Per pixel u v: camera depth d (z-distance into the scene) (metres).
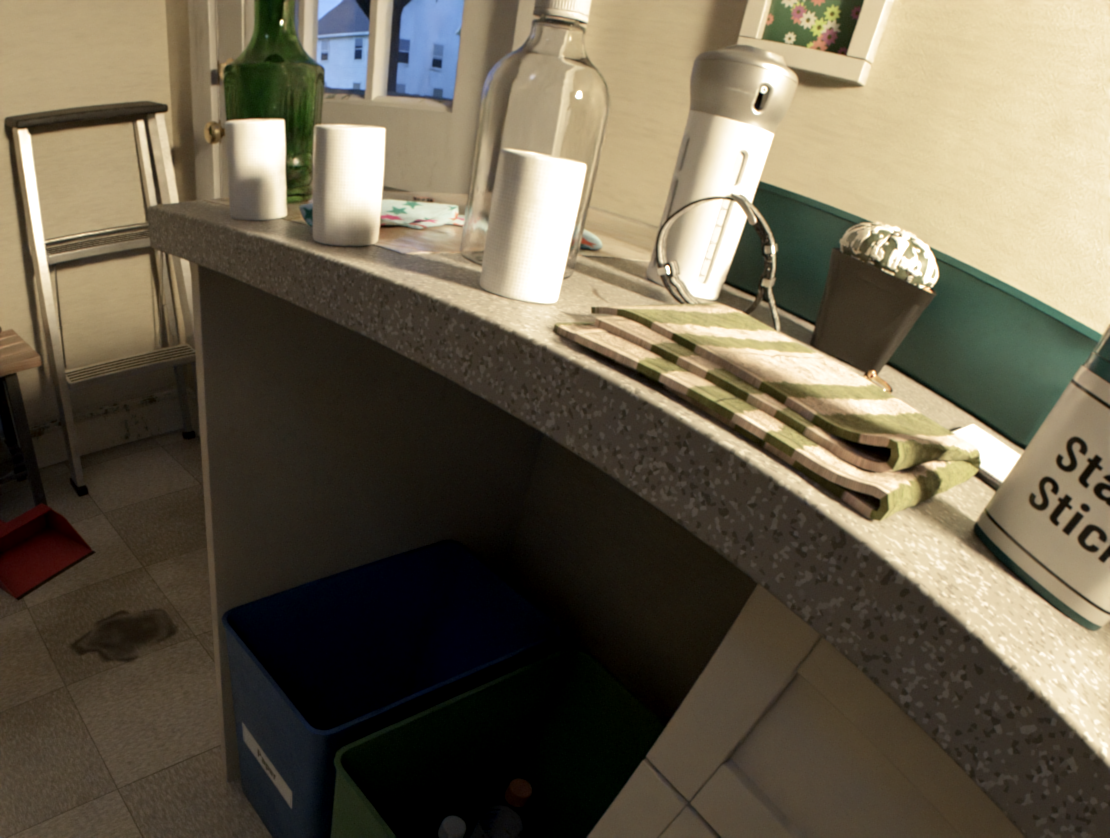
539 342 0.247
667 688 0.928
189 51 1.091
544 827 1.088
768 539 0.198
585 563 0.974
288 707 0.804
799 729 0.257
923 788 0.203
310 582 0.940
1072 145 0.216
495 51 0.602
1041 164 0.242
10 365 1.382
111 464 1.932
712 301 0.349
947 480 0.193
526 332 0.253
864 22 0.276
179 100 1.229
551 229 0.253
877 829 0.234
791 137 0.405
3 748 1.283
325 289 0.348
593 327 0.258
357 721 0.788
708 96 0.246
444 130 0.751
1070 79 0.190
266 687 0.856
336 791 0.795
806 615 0.197
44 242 1.383
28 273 1.477
